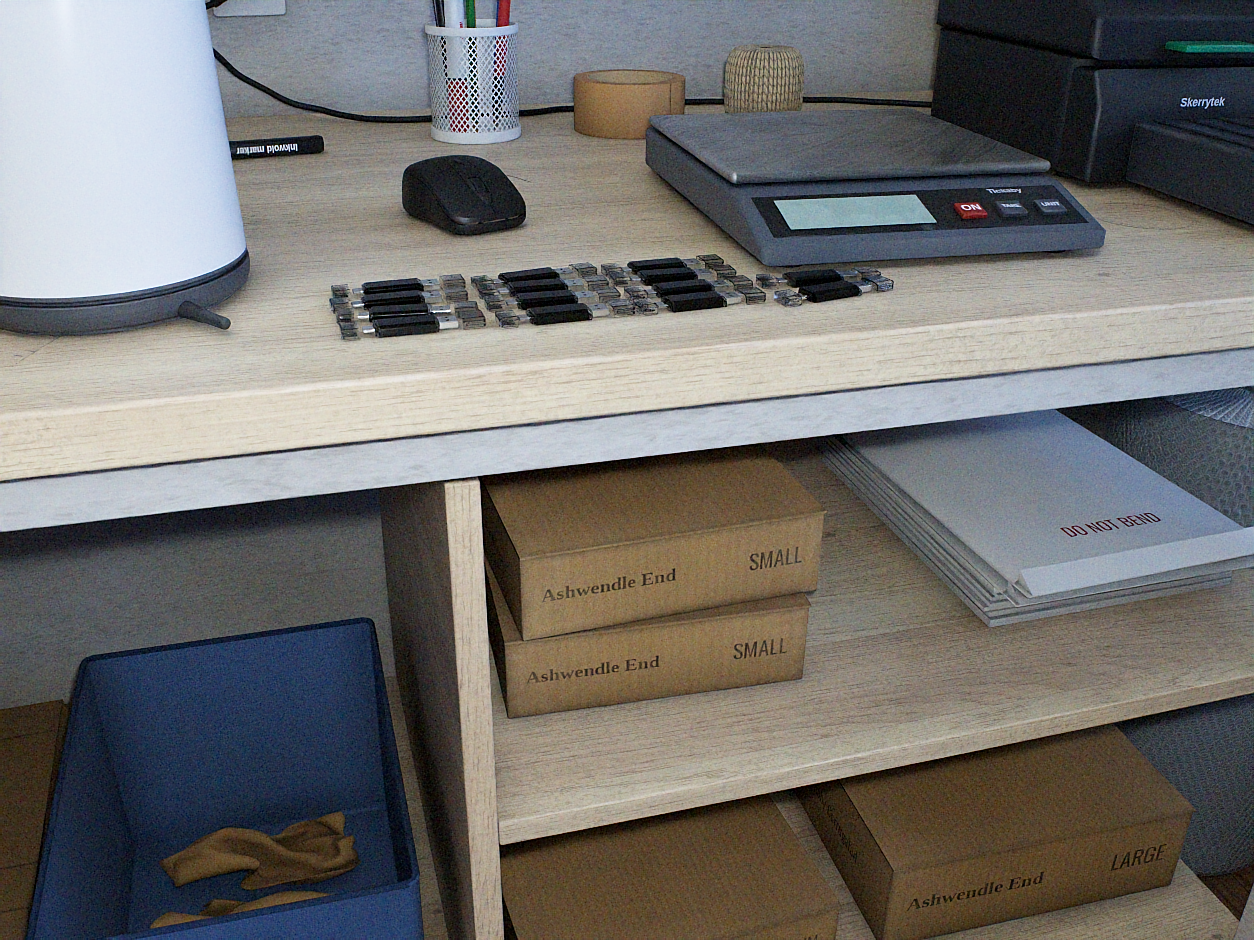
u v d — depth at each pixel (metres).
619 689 0.869
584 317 0.617
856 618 0.981
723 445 0.654
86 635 1.393
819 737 0.843
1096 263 0.725
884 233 0.705
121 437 0.523
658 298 0.653
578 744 0.834
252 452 0.544
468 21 0.996
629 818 0.792
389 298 0.631
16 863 1.071
